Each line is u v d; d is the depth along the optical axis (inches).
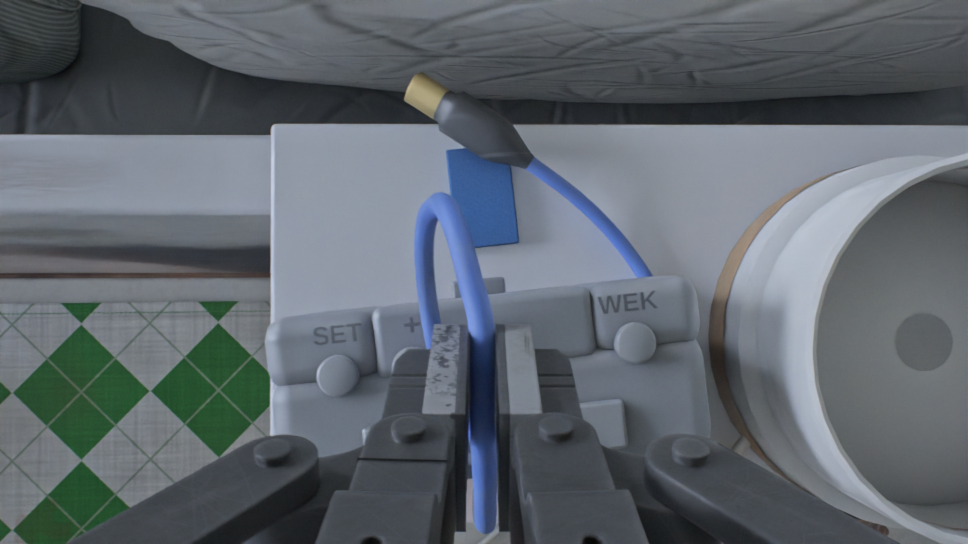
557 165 11.28
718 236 11.33
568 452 4.47
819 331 9.91
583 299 8.67
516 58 18.50
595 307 8.70
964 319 9.96
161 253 24.20
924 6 11.84
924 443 9.92
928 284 9.95
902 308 9.94
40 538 20.12
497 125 10.58
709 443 4.56
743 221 11.34
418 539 3.49
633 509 3.69
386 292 11.19
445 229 6.39
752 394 9.85
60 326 20.23
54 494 20.15
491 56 18.25
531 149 11.28
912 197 9.97
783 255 9.69
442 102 10.73
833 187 9.91
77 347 20.23
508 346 5.80
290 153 11.19
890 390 9.92
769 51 15.81
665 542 4.38
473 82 24.08
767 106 28.24
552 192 11.28
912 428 9.92
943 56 15.77
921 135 11.43
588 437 4.62
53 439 20.17
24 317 20.21
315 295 11.16
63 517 20.14
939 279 9.96
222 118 27.74
